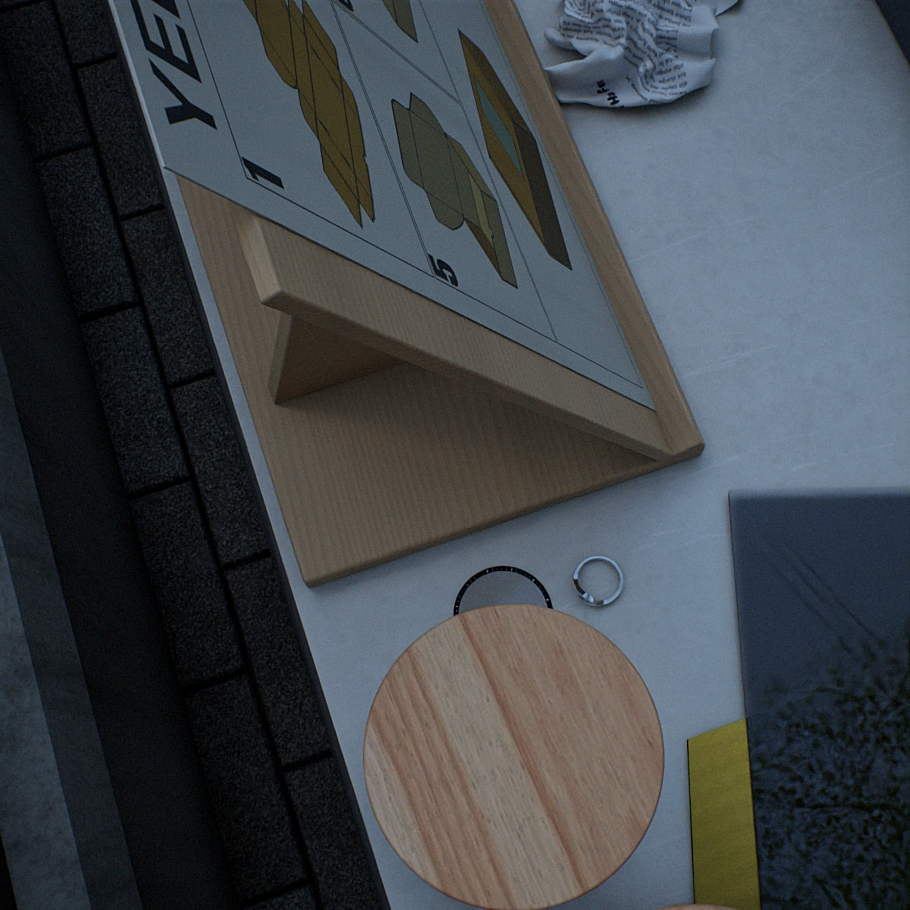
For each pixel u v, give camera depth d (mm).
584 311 488
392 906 471
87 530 1020
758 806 479
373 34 411
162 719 1065
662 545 514
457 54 495
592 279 522
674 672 498
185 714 1174
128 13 267
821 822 477
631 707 385
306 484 510
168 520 1245
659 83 577
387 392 523
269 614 1215
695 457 526
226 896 1084
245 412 533
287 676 1196
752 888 470
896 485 522
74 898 699
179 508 1248
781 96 581
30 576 780
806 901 468
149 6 278
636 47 566
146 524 1243
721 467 525
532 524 517
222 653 1204
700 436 512
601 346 486
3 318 975
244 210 280
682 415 512
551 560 512
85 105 1397
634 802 376
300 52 346
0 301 984
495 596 507
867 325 545
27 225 1203
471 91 488
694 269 553
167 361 1298
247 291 537
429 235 371
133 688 996
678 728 491
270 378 514
